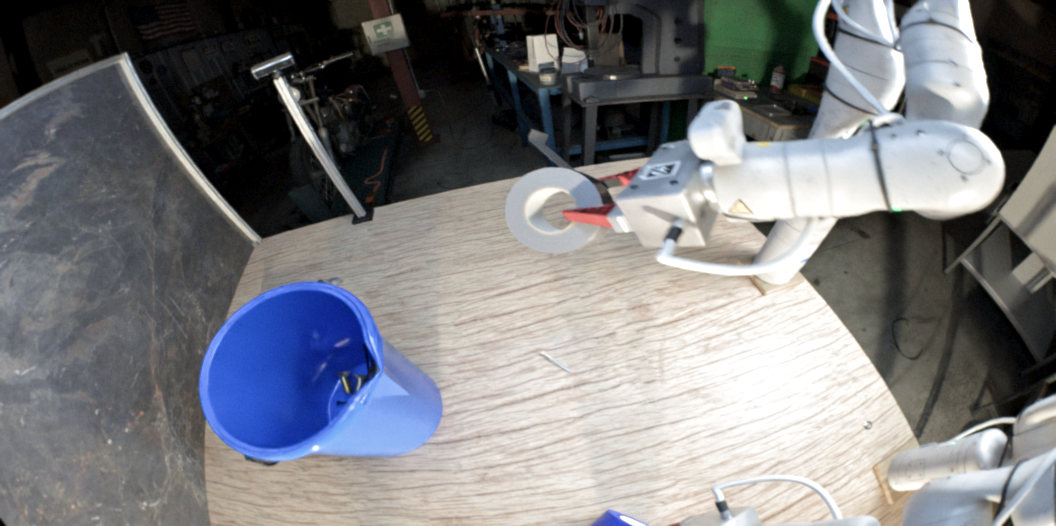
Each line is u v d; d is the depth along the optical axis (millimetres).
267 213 2576
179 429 377
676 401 481
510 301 656
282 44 4467
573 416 483
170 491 251
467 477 416
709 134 186
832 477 328
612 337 580
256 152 3215
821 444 377
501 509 375
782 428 415
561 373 540
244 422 290
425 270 736
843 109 284
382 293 698
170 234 536
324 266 778
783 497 327
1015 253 1145
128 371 323
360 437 307
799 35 1226
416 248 791
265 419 337
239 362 353
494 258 743
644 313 609
